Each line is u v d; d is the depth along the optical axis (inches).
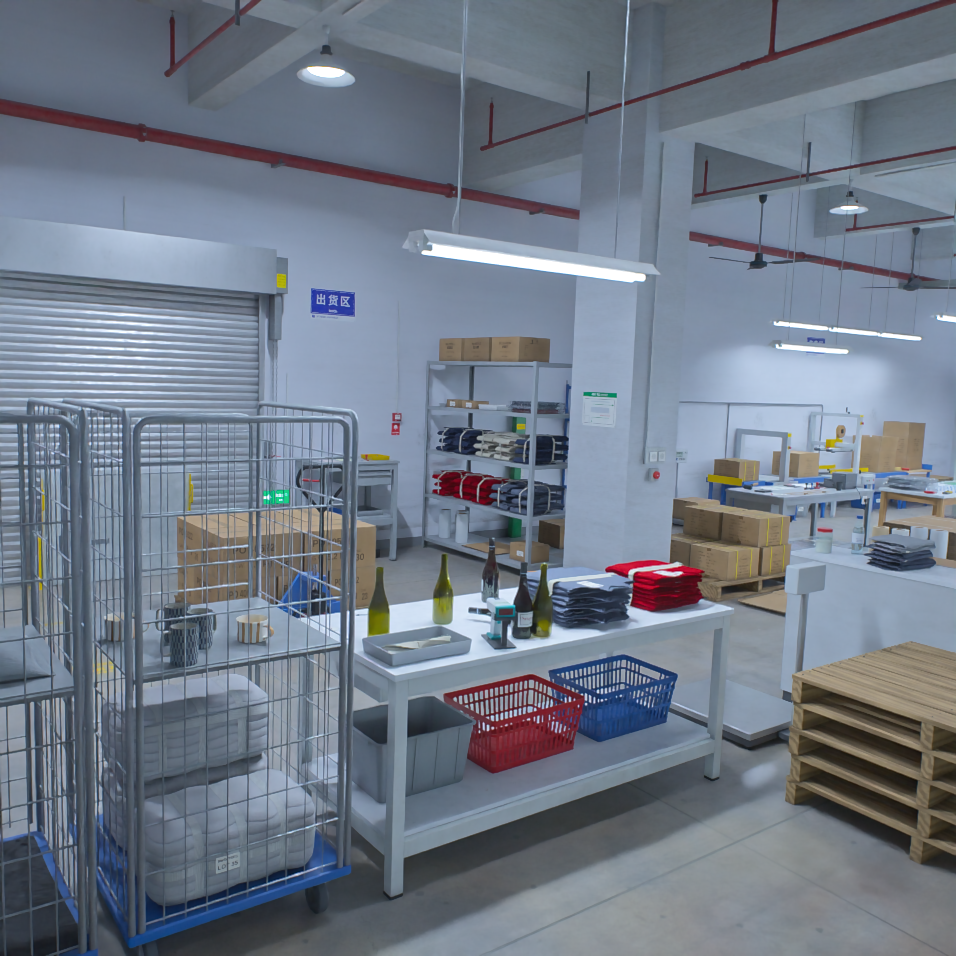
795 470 495.24
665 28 280.16
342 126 337.19
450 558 354.41
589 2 271.53
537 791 137.47
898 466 570.20
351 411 110.42
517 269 394.39
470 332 383.20
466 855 133.84
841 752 154.14
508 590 166.92
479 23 249.04
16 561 284.78
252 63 259.32
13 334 278.53
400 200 355.59
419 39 238.44
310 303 337.56
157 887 104.42
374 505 364.61
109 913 116.54
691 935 116.27
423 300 367.31
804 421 536.48
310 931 114.28
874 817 141.64
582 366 308.63
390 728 119.67
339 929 114.90
